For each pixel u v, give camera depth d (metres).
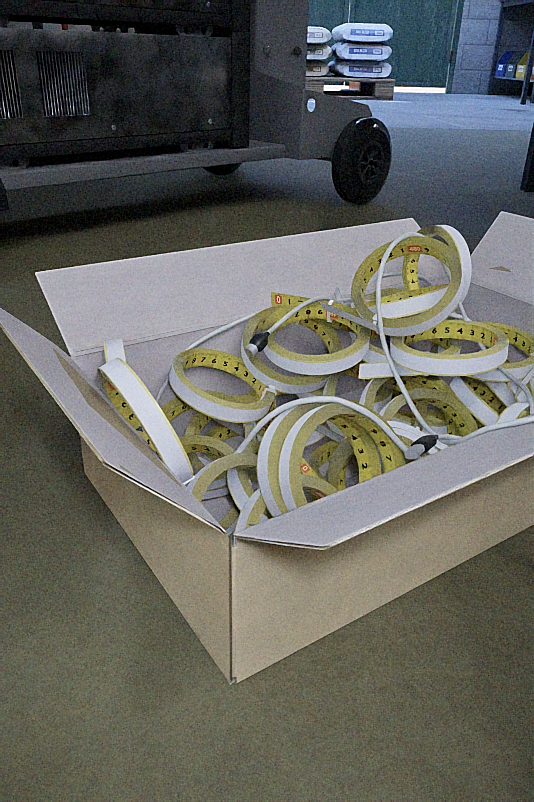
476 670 0.370
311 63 4.859
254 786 0.308
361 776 0.314
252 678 0.361
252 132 1.441
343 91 5.467
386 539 0.380
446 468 0.319
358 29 4.715
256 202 1.493
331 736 0.332
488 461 0.306
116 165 1.121
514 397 0.539
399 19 5.702
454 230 0.585
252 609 0.337
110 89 1.078
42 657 0.370
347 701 0.350
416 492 0.283
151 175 1.774
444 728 0.337
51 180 1.048
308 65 4.842
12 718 0.336
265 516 0.414
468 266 0.573
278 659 0.369
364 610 0.400
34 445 0.566
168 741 0.327
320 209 1.443
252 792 0.306
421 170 1.964
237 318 0.550
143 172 1.163
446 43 5.793
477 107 4.447
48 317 0.832
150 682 0.358
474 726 0.339
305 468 0.464
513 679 0.365
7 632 0.386
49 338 0.773
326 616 0.379
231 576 0.318
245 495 0.420
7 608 0.402
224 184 1.682
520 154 2.344
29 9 0.948
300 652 0.378
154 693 0.352
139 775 0.312
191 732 0.332
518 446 0.322
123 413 0.416
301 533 0.267
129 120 1.122
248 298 0.567
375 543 0.375
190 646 0.380
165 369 0.530
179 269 0.560
